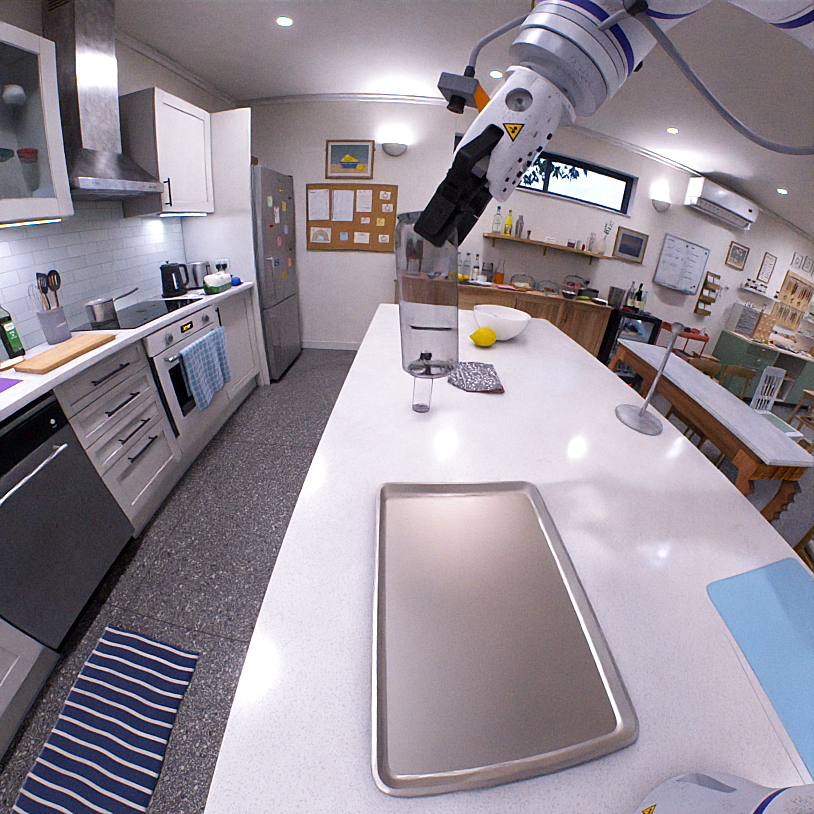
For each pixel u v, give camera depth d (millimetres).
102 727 506
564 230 2753
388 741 202
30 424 616
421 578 362
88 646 696
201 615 943
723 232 2612
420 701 237
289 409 2279
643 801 141
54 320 896
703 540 411
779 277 2820
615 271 2956
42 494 650
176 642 828
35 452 634
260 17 963
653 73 1114
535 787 168
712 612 300
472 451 597
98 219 1123
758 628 265
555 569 379
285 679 239
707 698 210
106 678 632
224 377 1768
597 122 1992
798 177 1428
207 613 956
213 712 669
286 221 2322
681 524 445
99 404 919
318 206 2592
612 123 1926
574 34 133
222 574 1115
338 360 3132
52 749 386
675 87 1159
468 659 277
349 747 195
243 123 1503
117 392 1013
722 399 1142
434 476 529
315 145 2294
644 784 154
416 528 430
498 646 290
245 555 1218
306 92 1964
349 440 594
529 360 1059
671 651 266
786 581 317
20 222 611
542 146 222
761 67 702
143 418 1187
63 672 586
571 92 173
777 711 173
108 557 907
